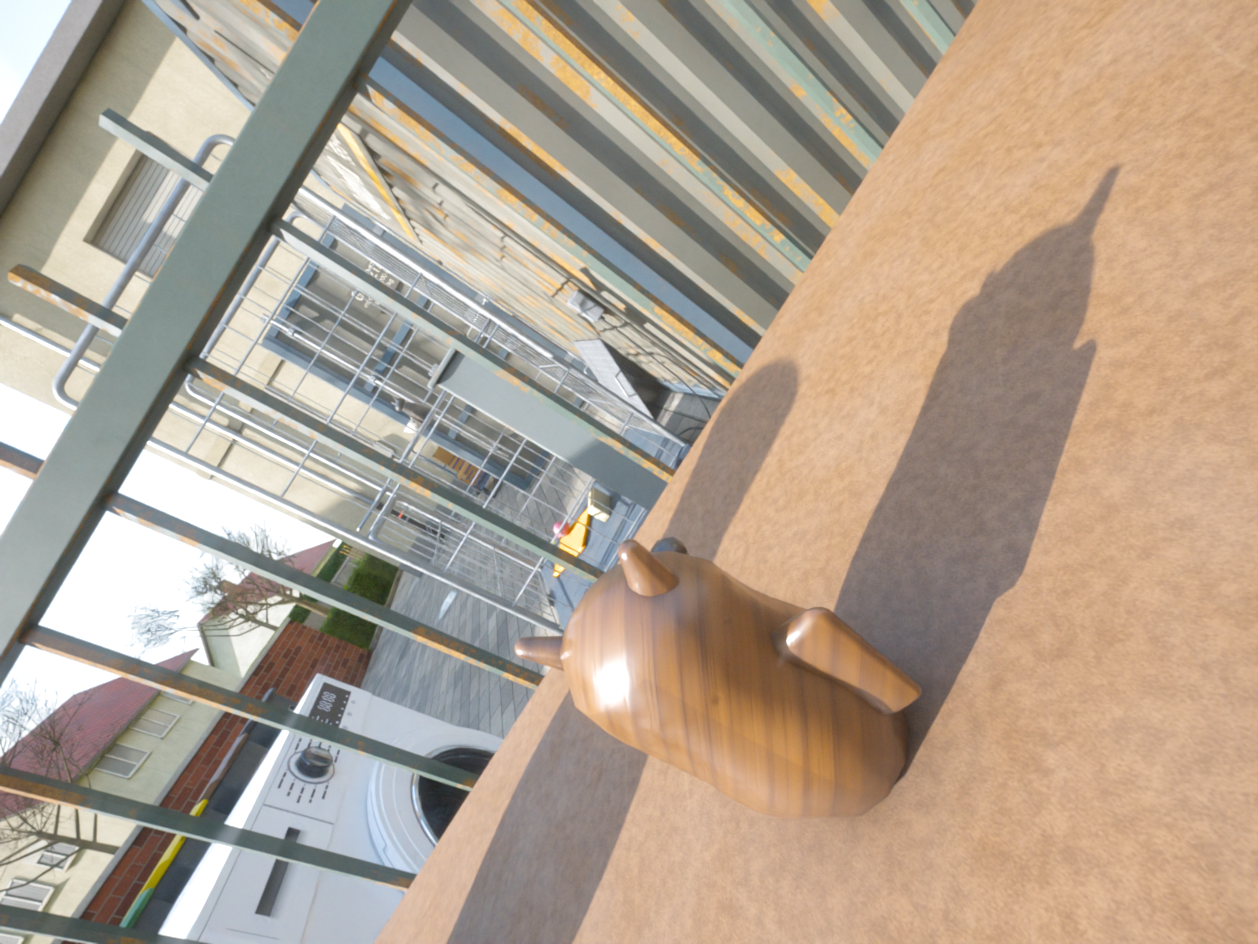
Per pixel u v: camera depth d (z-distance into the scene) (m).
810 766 0.139
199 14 1.529
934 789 0.152
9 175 5.630
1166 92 0.210
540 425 1.550
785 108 1.509
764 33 0.426
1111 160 0.215
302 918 0.702
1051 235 0.221
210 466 1.504
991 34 0.351
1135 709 0.126
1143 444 0.153
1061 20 0.294
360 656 7.603
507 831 0.339
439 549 7.603
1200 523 0.133
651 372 2.732
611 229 1.453
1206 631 0.122
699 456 0.388
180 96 5.990
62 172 5.862
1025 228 0.235
